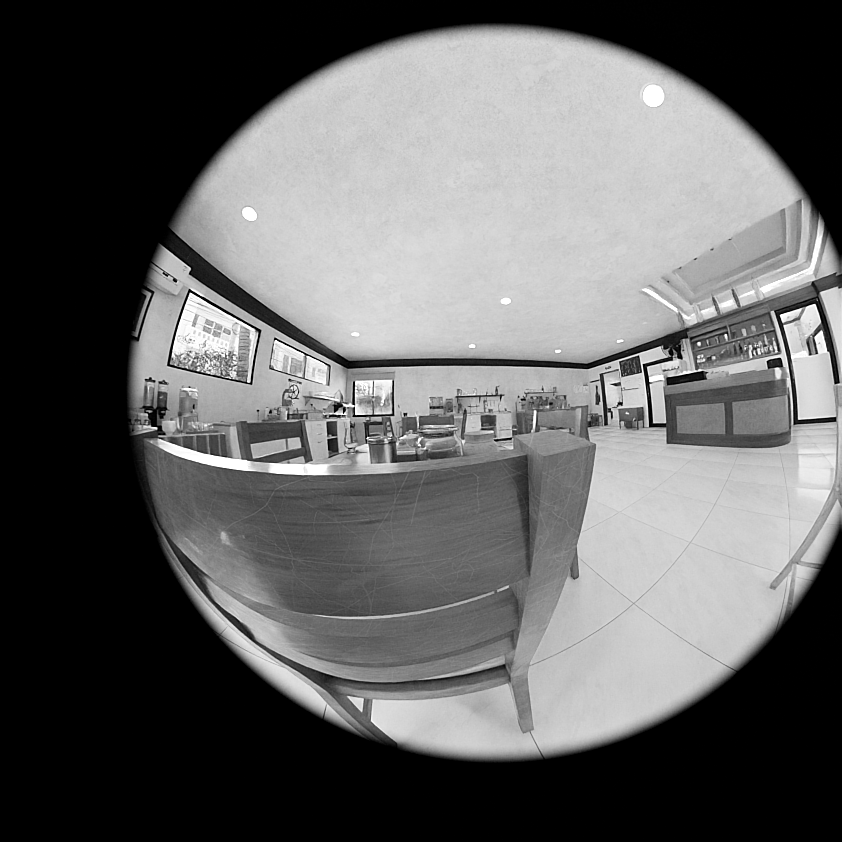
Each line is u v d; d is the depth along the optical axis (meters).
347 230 1.028
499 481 0.077
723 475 0.984
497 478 0.077
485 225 1.324
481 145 0.593
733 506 0.583
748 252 0.983
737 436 1.374
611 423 6.832
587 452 0.079
